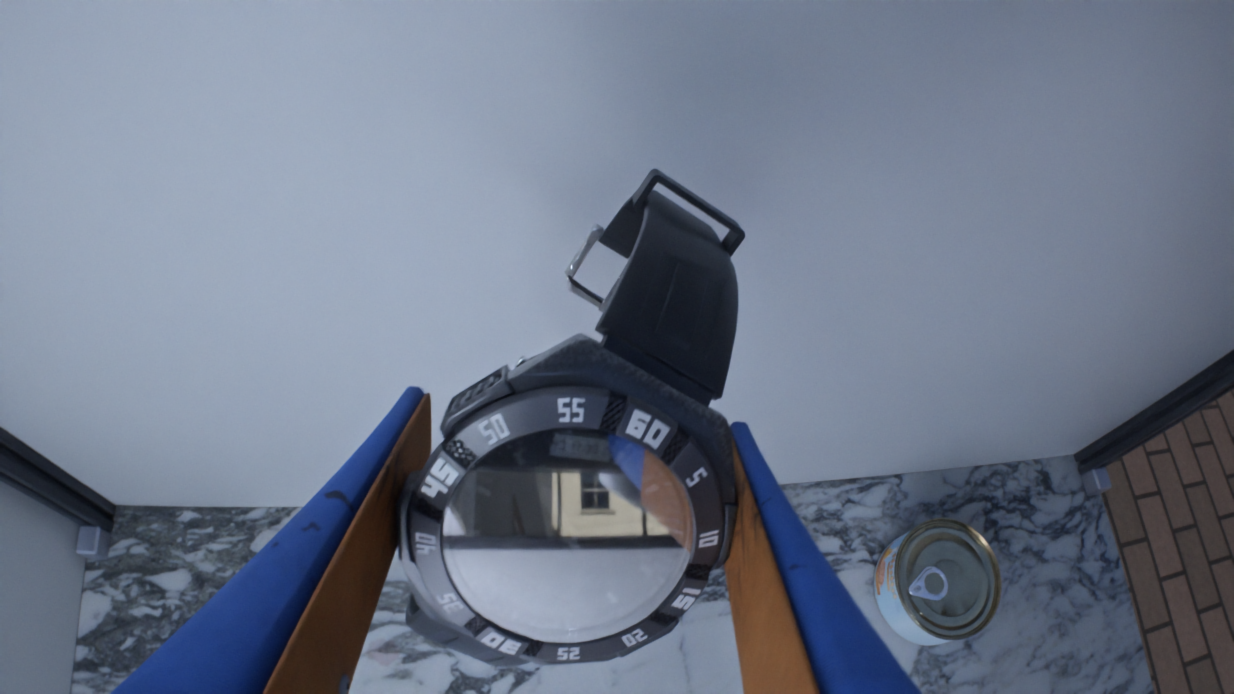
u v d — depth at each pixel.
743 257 0.243
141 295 0.216
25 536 0.323
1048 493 0.525
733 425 0.118
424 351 0.275
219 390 0.284
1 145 0.146
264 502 0.421
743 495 0.100
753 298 0.268
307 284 0.226
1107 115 0.188
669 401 0.095
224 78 0.147
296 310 0.239
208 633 0.056
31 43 0.124
